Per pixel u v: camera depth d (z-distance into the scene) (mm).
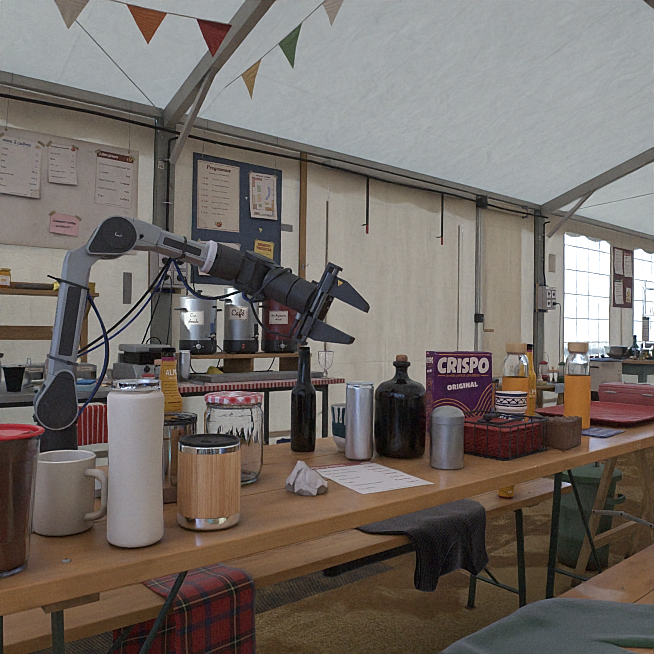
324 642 1989
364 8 3060
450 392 1556
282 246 4157
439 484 1057
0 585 607
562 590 2404
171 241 1021
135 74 3231
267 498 956
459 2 3130
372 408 1252
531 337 6071
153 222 3544
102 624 1151
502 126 4438
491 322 5617
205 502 789
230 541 765
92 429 2483
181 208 3668
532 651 1049
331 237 4412
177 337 3658
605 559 2614
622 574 1400
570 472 1769
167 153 3528
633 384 2350
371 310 4669
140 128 3500
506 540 2995
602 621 1158
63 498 756
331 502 940
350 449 1242
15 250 3091
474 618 2167
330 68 3469
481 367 1568
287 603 2277
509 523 3264
